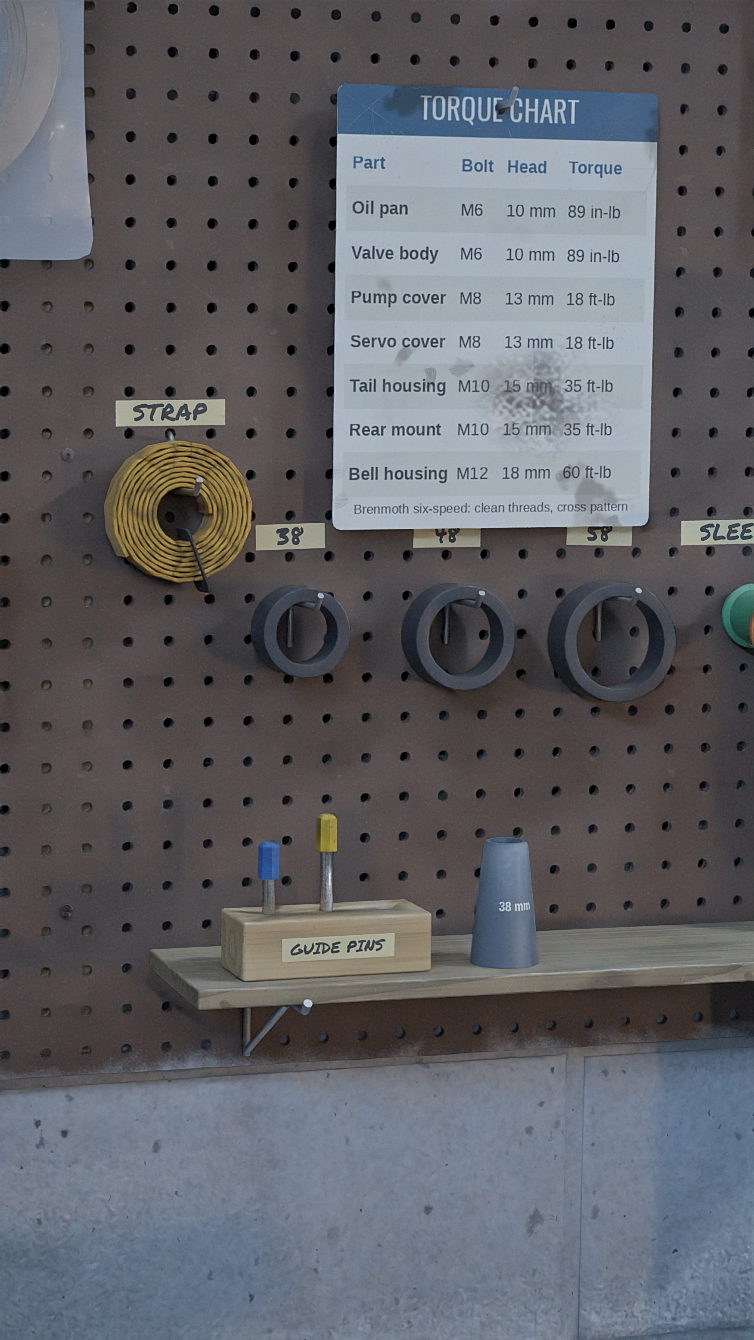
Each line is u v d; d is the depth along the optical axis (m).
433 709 2.108
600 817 2.149
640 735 2.150
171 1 2.005
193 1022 2.087
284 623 2.073
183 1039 2.087
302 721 2.084
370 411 2.054
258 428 2.053
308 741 2.087
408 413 2.062
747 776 2.175
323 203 2.048
